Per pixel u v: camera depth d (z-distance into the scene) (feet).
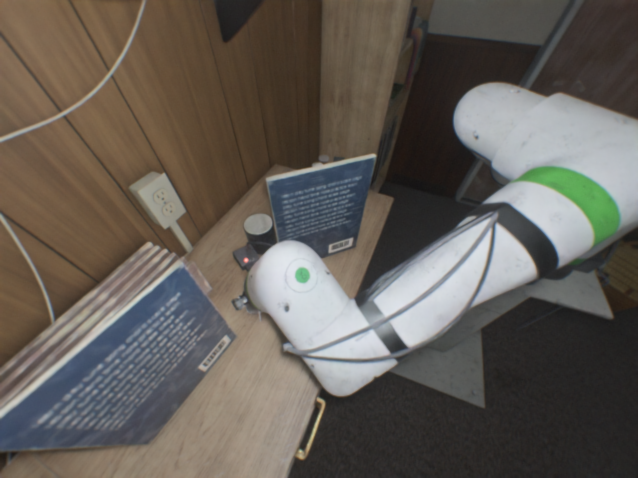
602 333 4.695
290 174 1.474
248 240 2.206
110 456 1.407
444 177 6.773
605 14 3.934
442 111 5.676
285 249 1.004
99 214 1.537
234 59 2.094
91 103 1.320
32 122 1.146
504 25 4.346
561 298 2.165
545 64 4.594
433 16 4.636
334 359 0.925
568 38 4.262
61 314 1.530
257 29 2.217
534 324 4.788
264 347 1.796
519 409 3.906
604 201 0.877
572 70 4.507
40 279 1.373
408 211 6.760
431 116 5.843
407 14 2.777
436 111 5.726
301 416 1.538
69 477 1.350
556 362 4.356
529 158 1.118
